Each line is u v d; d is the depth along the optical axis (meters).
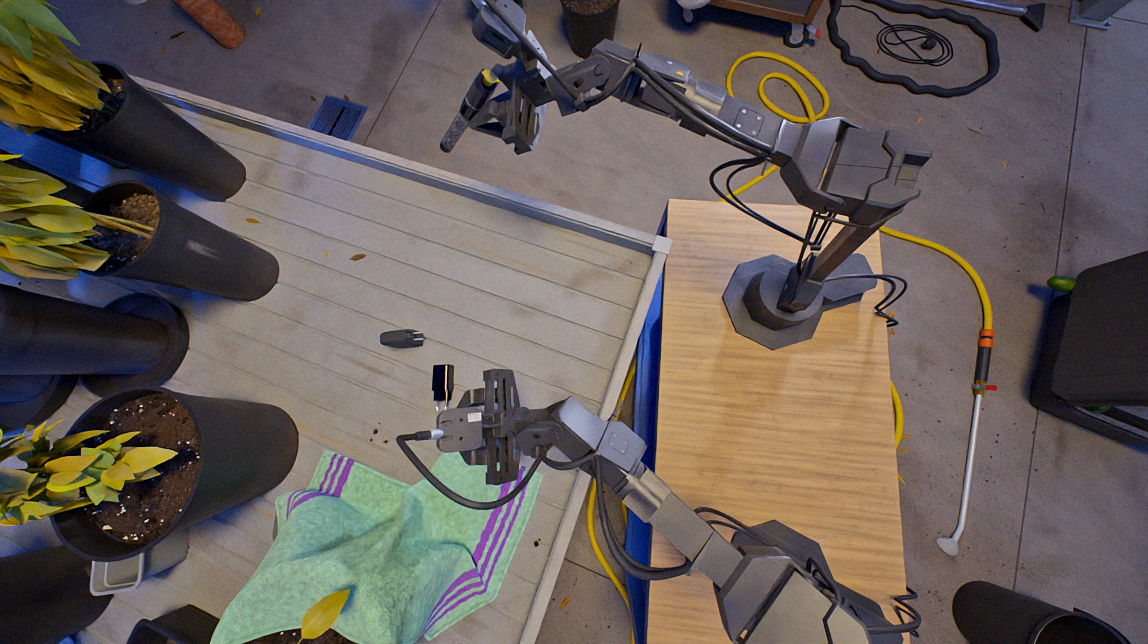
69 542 0.483
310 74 1.827
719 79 1.667
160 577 0.660
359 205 0.788
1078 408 1.173
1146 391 0.948
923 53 1.626
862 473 0.711
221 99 1.832
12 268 0.451
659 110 0.414
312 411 0.701
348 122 1.758
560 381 0.682
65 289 0.793
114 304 0.747
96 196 0.562
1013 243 1.427
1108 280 1.134
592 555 1.297
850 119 1.583
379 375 0.707
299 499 0.593
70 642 0.638
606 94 0.389
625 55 0.384
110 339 0.651
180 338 0.726
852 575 0.677
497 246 0.747
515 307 0.718
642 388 1.259
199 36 1.930
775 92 1.634
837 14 1.698
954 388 1.332
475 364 0.700
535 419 0.437
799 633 0.343
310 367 0.720
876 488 0.704
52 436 0.728
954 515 1.249
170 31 1.951
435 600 0.575
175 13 1.976
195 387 0.731
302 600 0.452
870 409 0.734
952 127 1.544
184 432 0.528
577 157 1.631
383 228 0.777
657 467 0.738
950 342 1.366
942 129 1.545
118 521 0.508
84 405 0.735
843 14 1.696
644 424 1.234
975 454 1.284
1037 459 1.268
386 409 0.693
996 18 1.639
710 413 0.752
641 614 0.874
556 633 1.254
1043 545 1.214
